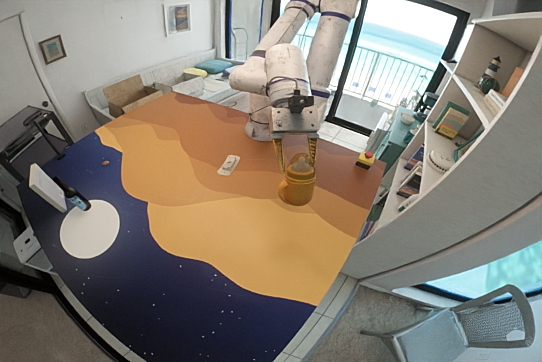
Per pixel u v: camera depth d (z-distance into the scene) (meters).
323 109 0.841
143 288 0.493
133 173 0.840
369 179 0.907
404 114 1.436
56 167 0.811
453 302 0.954
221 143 1.023
